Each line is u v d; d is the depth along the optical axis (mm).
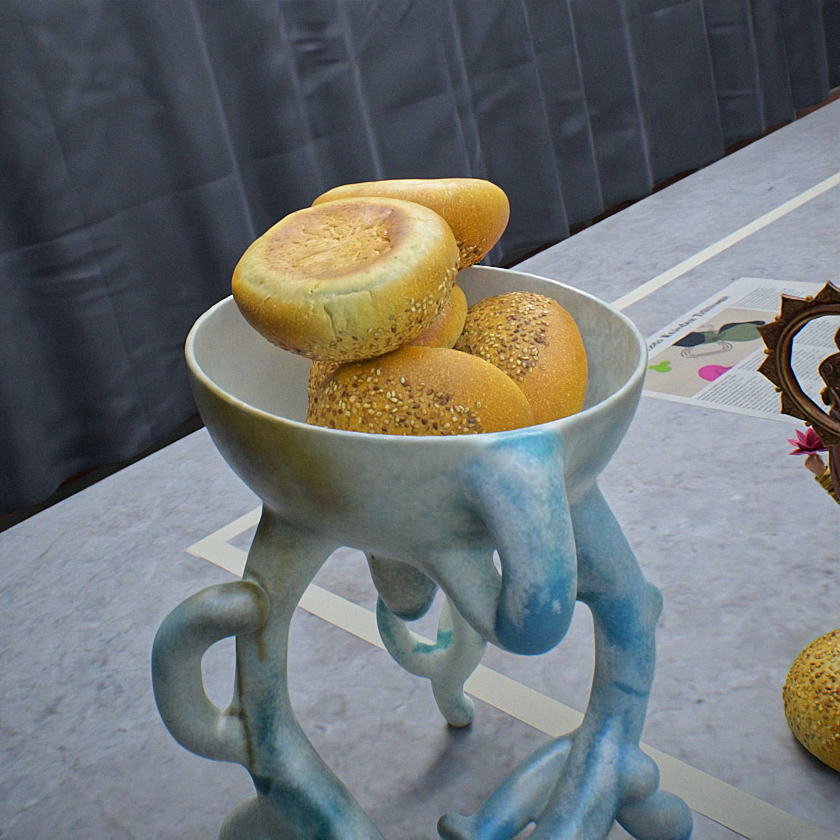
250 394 442
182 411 950
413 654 496
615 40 1208
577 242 1153
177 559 731
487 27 1119
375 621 612
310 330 357
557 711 513
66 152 858
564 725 504
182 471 857
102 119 884
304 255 381
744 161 1286
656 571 595
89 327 878
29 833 524
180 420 947
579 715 508
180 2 904
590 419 351
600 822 403
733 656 520
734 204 1147
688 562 596
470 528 355
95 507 834
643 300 959
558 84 1184
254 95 961
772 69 1393
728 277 962
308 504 358
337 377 376
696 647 532
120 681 619
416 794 487
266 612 394
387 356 370
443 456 335
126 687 612
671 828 421
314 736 538
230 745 403
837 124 1340
